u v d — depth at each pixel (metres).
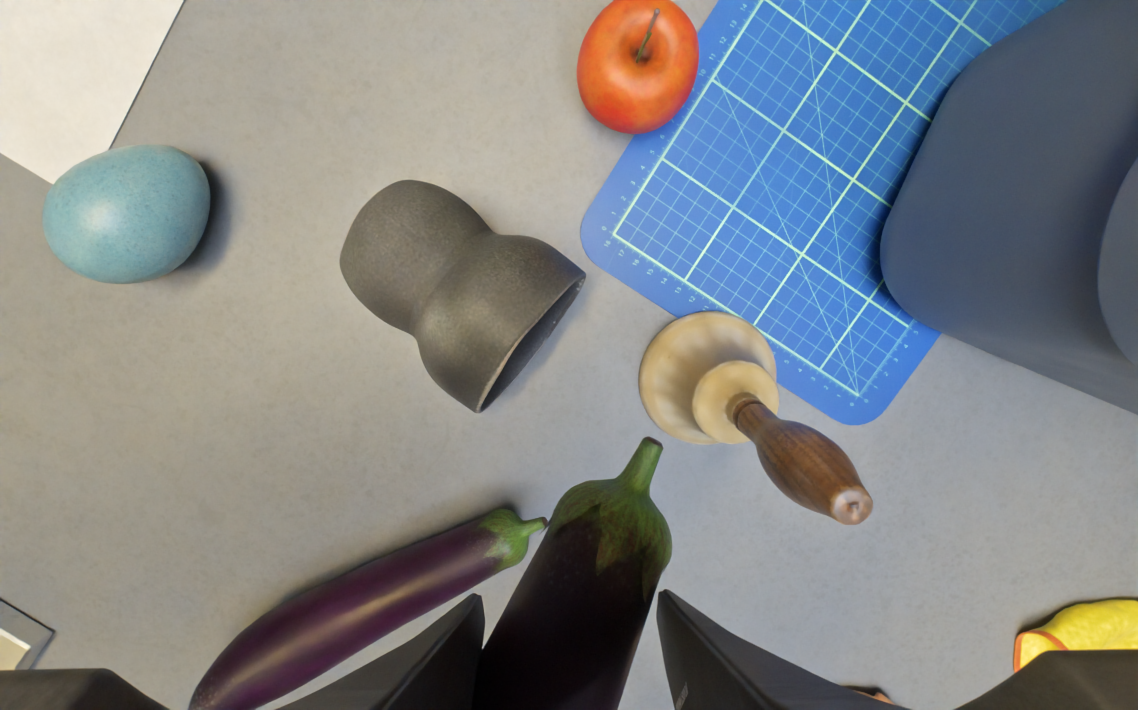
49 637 0.323
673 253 0.299
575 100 0.287
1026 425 0.322
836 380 0.312
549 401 0.312
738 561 0.330
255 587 0.324
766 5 0.281
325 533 0.320
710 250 0.299
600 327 0.306
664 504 0.323
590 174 0.293
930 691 0.348
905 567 0.334
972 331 0.245
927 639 0.342
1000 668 0.347
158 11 0.274
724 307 0.304
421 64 0.283
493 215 0.295
